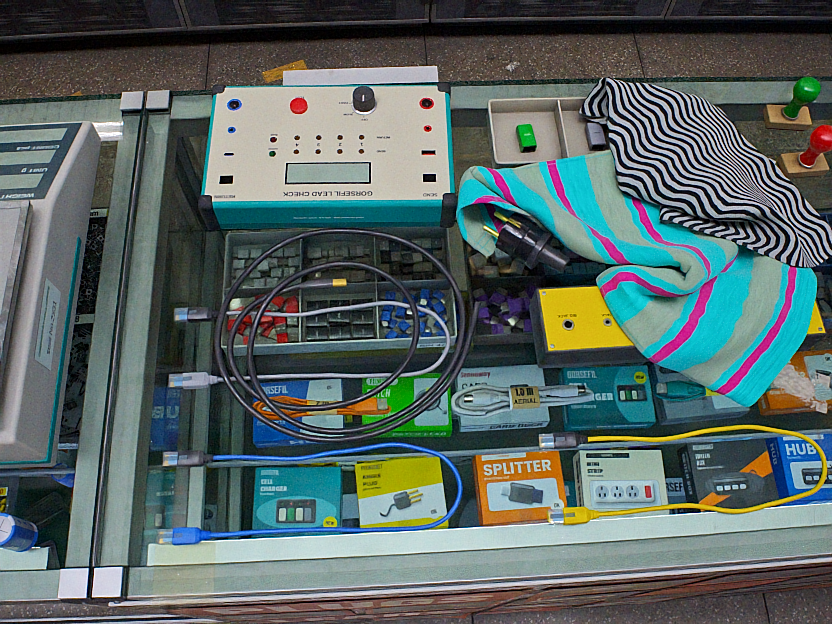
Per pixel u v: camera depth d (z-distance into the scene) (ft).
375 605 2.406
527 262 2.179
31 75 6.472
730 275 2.084
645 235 2.223
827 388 2.112
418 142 2.250
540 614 4.745
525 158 2.411
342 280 2.194
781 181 2.385
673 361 2.003
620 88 2.322
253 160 2.210
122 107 2.466
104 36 6.622
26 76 6.467
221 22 6.337
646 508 1.946
